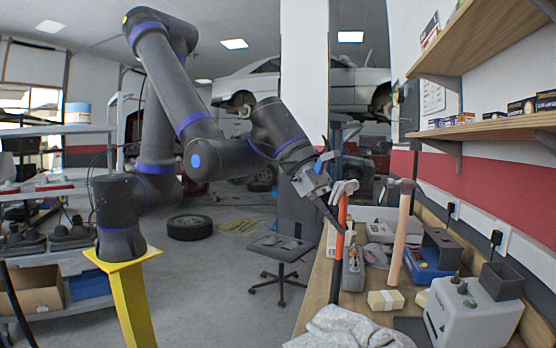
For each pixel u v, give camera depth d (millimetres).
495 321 341
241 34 5773
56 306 1265
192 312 1844
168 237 3434
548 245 354
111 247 757
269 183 7111
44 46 4373
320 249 1005
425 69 885
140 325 860
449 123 771
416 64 859
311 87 2967
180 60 840
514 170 544
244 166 628
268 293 2188
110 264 742
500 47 514
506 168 589
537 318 303
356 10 4271
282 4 2917
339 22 4890
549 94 248
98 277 1656
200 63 8078
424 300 569
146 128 860
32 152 3049
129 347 880
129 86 7767
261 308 1957
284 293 2190
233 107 5586
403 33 1838
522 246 429
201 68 8684
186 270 2537
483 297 394
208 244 3279
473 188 812
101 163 6962
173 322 1692
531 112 329
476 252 703
